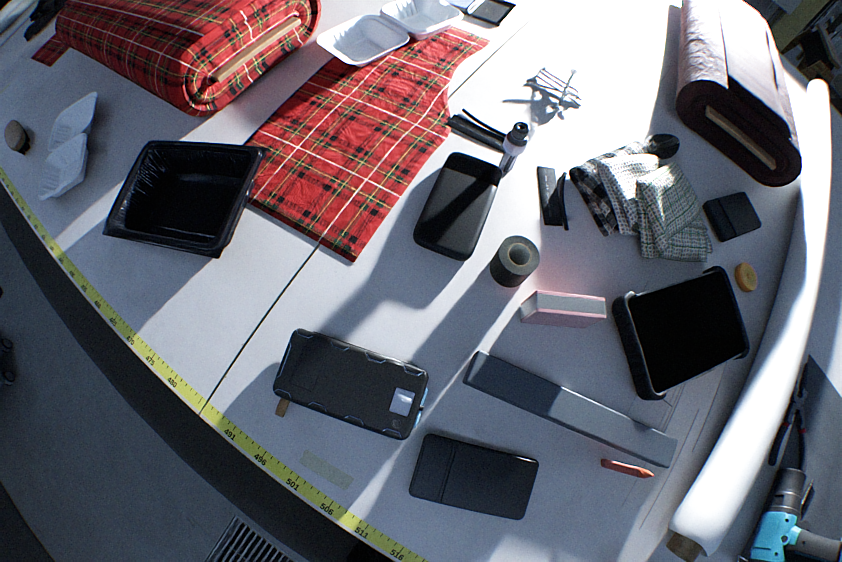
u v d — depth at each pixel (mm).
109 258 455
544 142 485
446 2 510
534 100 502
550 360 425
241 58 433
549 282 443
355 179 469
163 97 428
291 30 476
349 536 1207
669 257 440
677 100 470
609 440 379
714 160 491
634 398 415
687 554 320
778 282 447
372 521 392
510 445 407
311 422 413
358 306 438
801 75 598
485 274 445
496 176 452
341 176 470
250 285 444
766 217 472
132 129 504
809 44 1083
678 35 571
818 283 369
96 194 479
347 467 403
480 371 395
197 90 427
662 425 408
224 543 1225
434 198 445
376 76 508
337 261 449
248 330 433
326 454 406
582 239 455
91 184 483
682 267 449
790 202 482
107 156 494
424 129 485
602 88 513
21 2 671
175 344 430
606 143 488
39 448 1246
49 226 471
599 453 404
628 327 397
